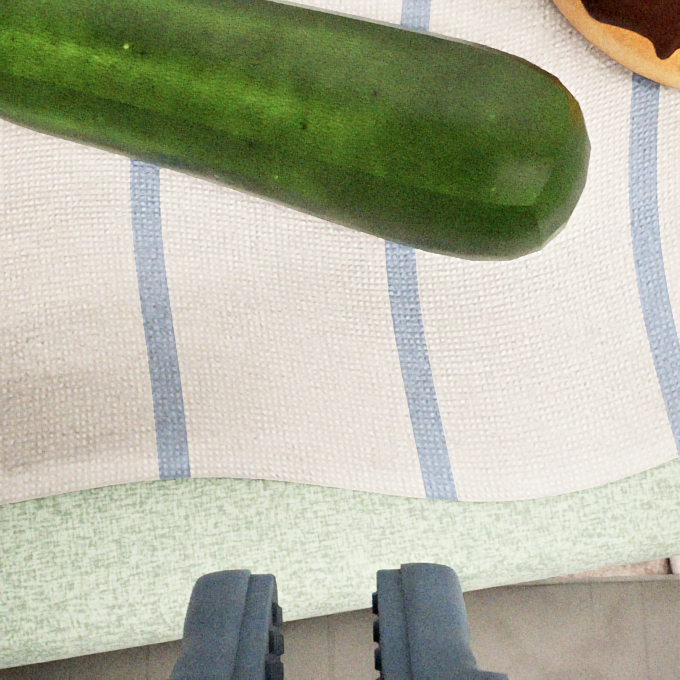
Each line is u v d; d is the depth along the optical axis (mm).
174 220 330
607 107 335
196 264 327
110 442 315
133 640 312
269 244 328
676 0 300
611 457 312
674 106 335
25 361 321
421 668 155
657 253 325
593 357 318
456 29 342
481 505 311
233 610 173
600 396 316
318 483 312
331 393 317
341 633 349
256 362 320
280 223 329
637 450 312
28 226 330
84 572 308
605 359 318
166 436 315
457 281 324
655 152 332
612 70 338
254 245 328
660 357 318
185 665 160
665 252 325
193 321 323
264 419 316
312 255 327
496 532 309
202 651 162
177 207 330
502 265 325
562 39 340
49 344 322
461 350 320
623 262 324
